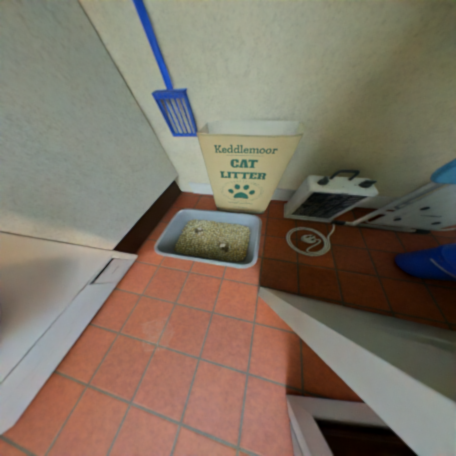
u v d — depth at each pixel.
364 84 0.259
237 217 0.530
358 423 0.236
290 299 0.258
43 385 0.324
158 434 0.272
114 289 0.454
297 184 0.555
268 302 0.295
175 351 0.348
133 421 0.283
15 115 0.193
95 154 0.296
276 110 0.324
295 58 0.244
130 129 0.357
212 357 0.336
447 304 0.373
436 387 0.057
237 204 0.559
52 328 0.306
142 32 0.247
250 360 0.329
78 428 0.282
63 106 0.234
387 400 0.067
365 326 0.154
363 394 0.077
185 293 0.433
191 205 0.692
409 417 0.059
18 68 0.187
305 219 0.576
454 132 0.304
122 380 0.321
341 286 0.417
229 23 0.222
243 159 0.333
